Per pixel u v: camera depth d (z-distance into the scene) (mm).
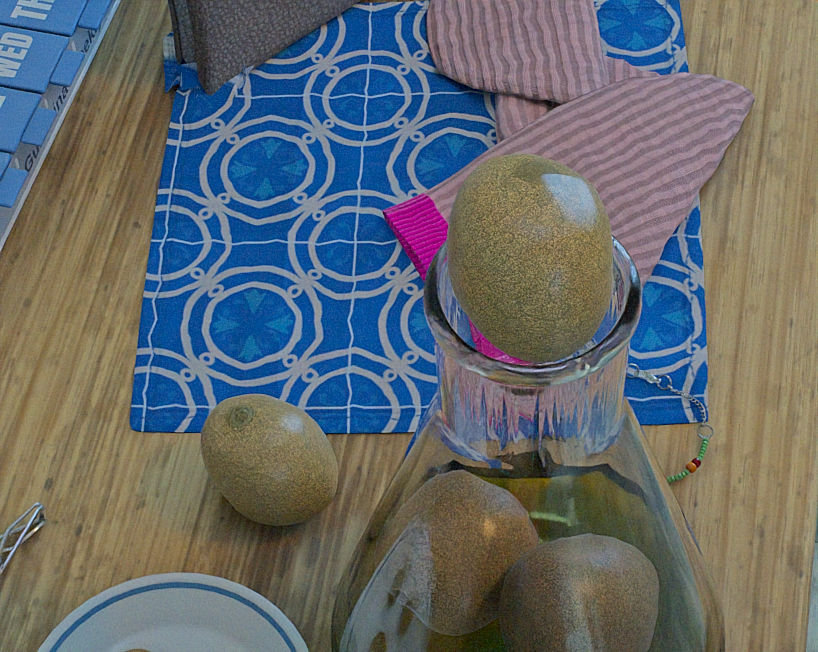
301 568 714
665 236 775
